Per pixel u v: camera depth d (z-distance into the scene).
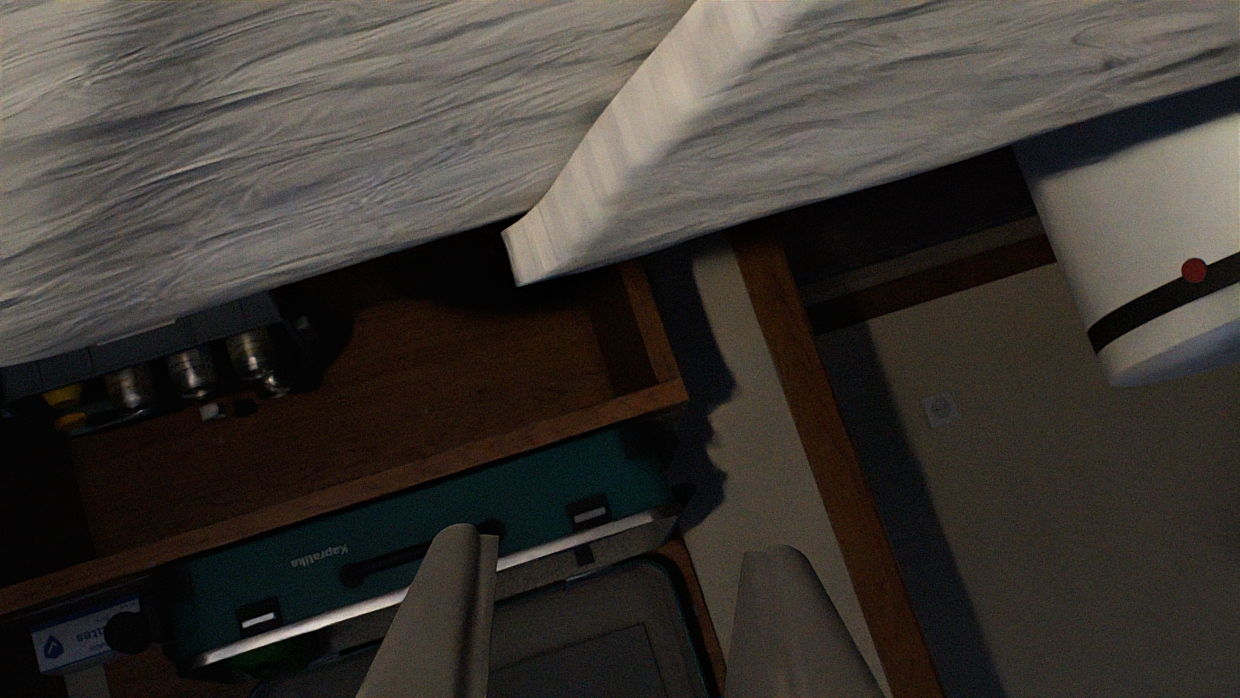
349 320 2.547
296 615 1.905
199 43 0.503
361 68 0.557
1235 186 1.283
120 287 0.682
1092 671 4.070
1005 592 4.107
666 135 0.616
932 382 4.227
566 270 0.758
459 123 0.633
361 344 2.538
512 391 2.530
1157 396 4.240
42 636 2.046
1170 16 0.671
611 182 0.654
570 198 0.692
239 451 2.493
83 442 2.487
